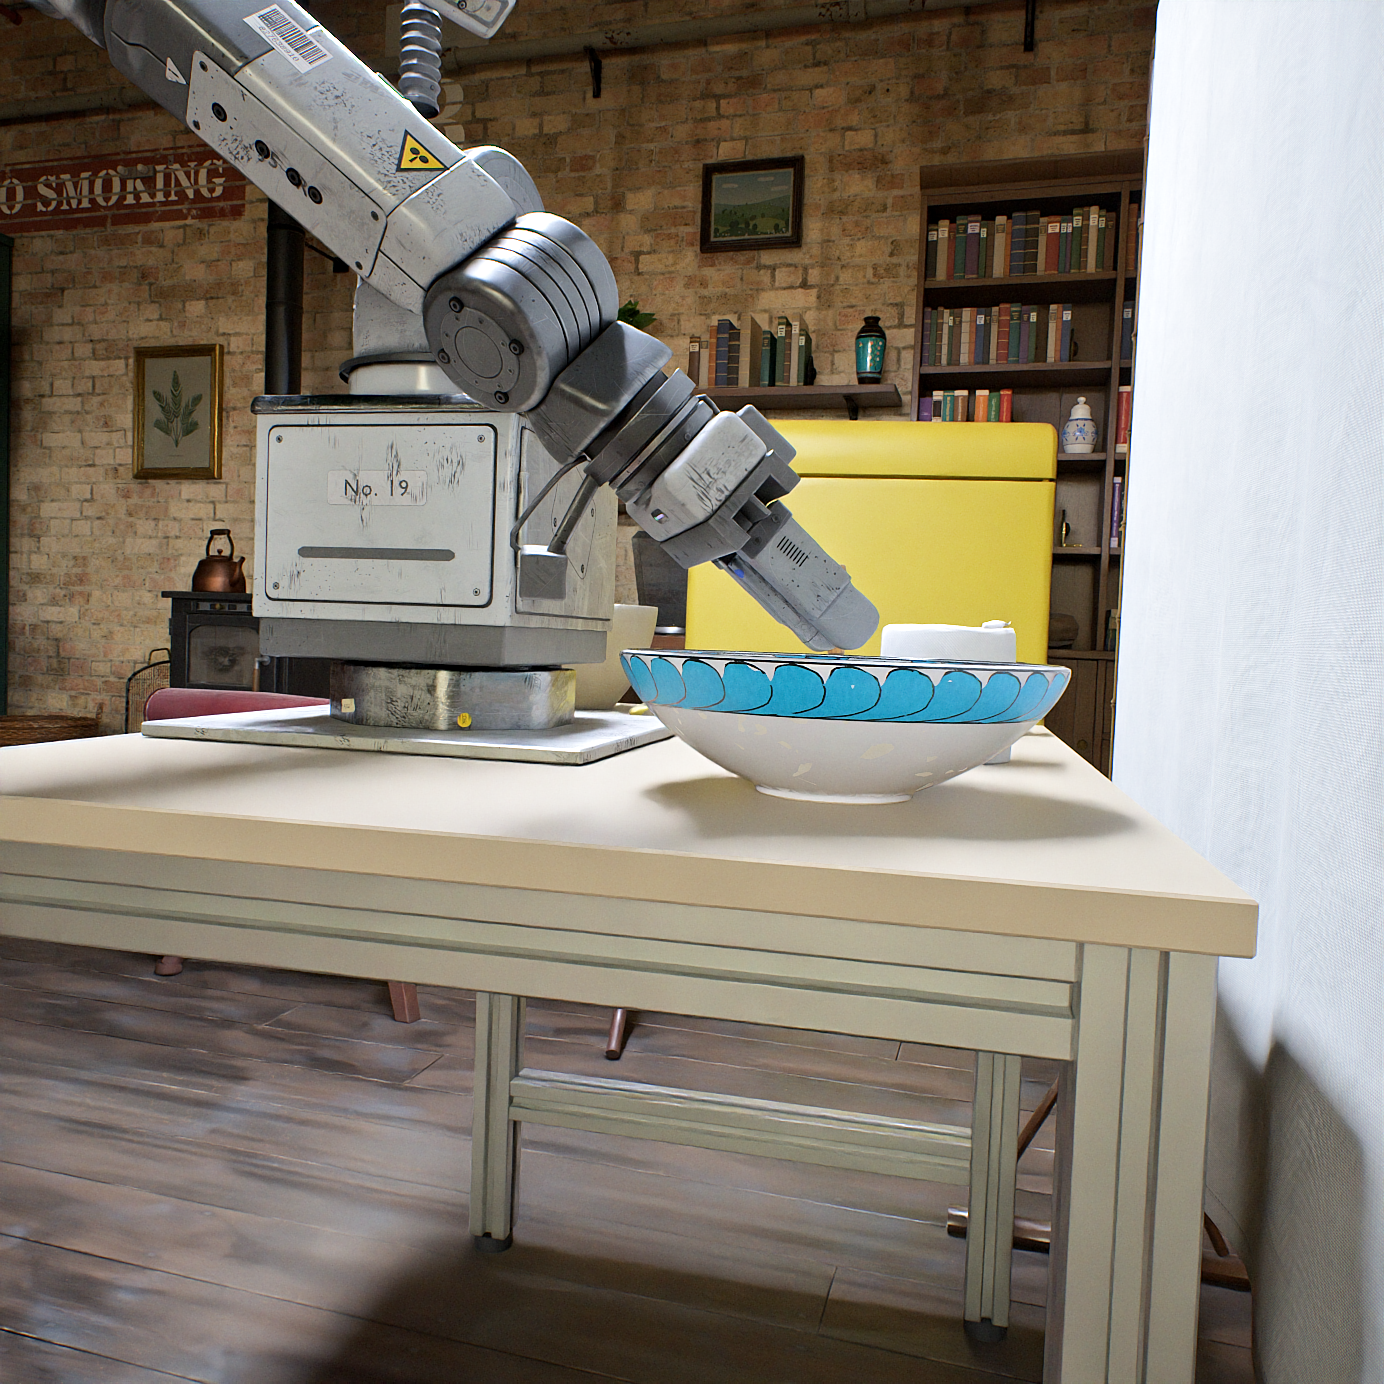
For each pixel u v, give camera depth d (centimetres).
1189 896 41.0
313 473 80.6
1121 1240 43.9
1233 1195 60.9
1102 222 340.5
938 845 49.1
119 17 49.7
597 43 399.4
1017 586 250.8
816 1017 45.3
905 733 54.0
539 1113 141.1
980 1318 129.4
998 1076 129.0
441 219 50.9
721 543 53.6
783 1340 128.0
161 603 472.2
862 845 48.4
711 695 55.3
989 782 73.1
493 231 53.1
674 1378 120.7
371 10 435.6
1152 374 118.1
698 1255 144.8
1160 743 98.8
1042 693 56.2
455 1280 137.2
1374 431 40.6
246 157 52.4
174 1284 134.3
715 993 46.2
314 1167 164.3
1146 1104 43.5
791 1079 204.0
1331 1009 41.9
